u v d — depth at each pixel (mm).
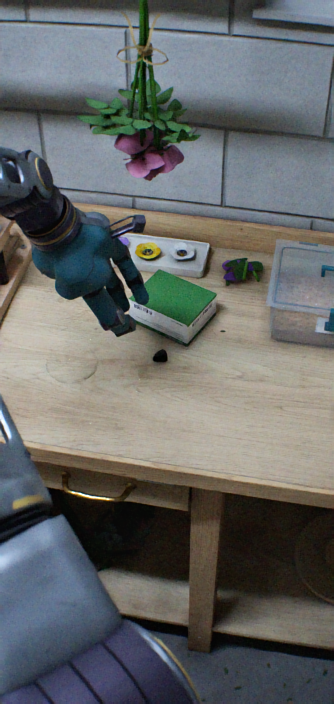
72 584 501
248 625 1938
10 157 982
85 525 2137
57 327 1596
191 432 1415
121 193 1734
